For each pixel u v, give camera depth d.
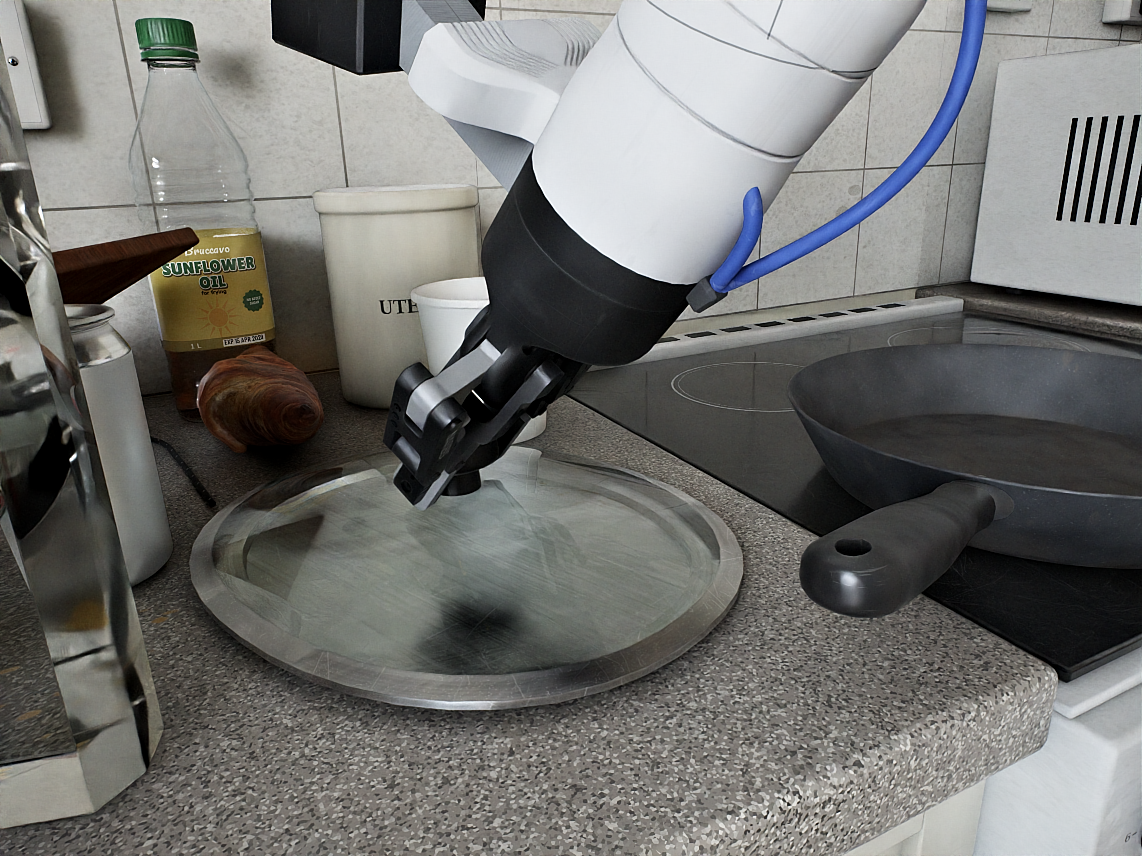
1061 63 0.865
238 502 0.427
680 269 0.249
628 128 0.221
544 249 0.253
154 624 0.337
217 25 0.615
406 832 0.229
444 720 0.274
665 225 0.234
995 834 0.335
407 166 0.708
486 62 0.240
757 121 0.212
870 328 0.876
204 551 0.375
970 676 0.288
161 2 0.595
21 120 0.550
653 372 0.730
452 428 0.272
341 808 0.238
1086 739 0.291
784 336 0.846
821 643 0.310
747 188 0.229
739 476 0.495
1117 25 1.080
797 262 0.941
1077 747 0.295
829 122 0.227
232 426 0.504
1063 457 0.495
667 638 0.298
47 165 0.591
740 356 0.777
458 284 0.570
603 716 0.274
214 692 0.292
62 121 0.587
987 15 0.969
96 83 0.590
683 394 0.662
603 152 0.227
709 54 0.202
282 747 0.264
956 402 0.582
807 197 0.921
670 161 0.221
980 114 1.010
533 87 0.248
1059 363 0.565
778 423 0.587
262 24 0.628
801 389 0.520
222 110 0.632
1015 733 0.287
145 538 0.361
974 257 0.998
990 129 0.950
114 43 0.589
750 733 0.264
